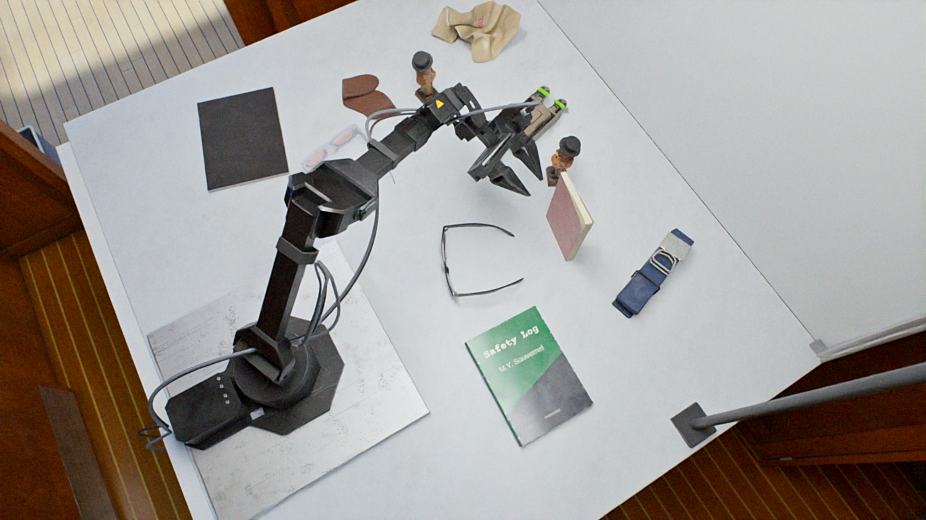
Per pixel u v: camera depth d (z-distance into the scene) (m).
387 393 1.001
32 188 1.762
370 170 0.816
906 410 1.079
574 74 1.293
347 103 1.242
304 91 1.256
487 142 0.974
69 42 2.324
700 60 0.990
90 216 1.133
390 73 1.281
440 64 1.294
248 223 1.133
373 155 0.834
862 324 0.947
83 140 1.196
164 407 0.930
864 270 0.890
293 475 0.946
